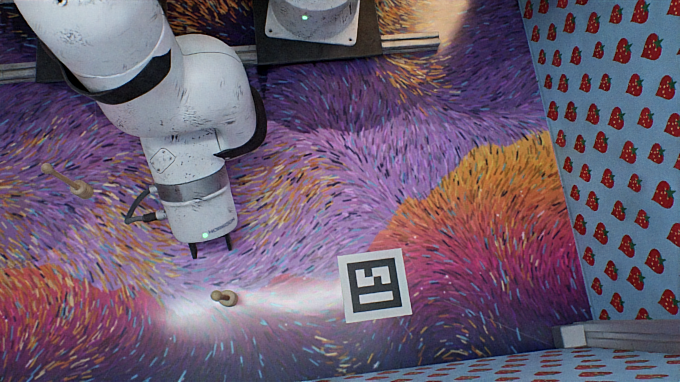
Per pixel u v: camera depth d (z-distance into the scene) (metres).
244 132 0.485
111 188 0.675
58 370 0.614
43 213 0.662
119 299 0.639
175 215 0.549
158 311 0.638
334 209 0.683
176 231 0.559
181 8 0.750
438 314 0.655
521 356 0.614
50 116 0.696
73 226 0.660
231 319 0.640
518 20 0.774
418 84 0.738
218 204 0.552
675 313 0.514
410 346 0.643
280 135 0.707
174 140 0.503
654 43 0.507
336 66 0.738
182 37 0.426
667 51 0.491
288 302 0.649
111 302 0.638
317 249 0.668
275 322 0.642
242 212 0.676
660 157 0.514
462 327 0.652
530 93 0.743
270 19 0.717
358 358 0.636
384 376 0.579
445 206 0.693
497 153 0.716
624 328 0.552
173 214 0.549
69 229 0.658
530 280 0.672
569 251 0.685
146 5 0.323
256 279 0.654
